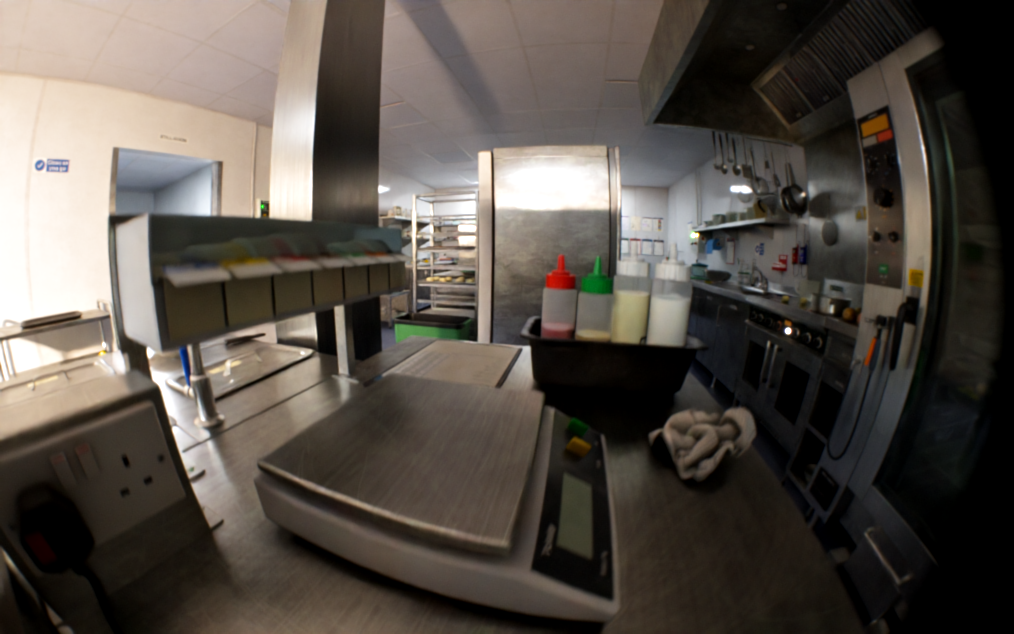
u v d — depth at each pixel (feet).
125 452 0.481
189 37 4.207
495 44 5.909
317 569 0.633
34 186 3.561
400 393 1.189
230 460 1.046
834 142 3.452
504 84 7.873
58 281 4.477
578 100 8.351
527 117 10.175
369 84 2.915
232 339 2.577
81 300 5.080
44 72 2.795
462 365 2.173
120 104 5.114
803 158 4.837
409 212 19.692
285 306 1.018
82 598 0.266
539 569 0.492
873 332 1.534
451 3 4.535
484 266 6.731
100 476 0.411
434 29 5.413
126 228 0.665
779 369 4.024
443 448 0.834
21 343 3.562
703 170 12.179
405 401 1.123
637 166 14.585
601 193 5.601
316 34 2.190
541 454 0.879
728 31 3.565
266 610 0.478
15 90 2.337
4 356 3.046
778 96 4.419
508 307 6.661
